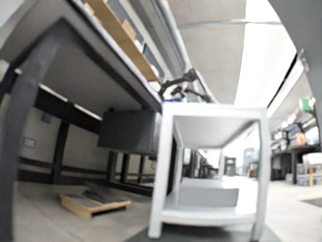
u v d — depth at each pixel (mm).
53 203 651
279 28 2052
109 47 552
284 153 2768
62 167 1065
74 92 994
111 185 1459
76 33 453
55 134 1150
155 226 526
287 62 2813
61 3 334
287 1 635
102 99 1070
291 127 3156
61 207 639
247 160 8948
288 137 3374
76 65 679
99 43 532
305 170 1611
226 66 3603
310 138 5872
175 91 1463
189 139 1332
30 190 694
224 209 569
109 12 1382
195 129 1007
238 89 4525
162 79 3544
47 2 318
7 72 576
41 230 345
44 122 1047
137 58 2173
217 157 11412
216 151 11608
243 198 1471
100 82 835
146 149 963
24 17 352
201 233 587
